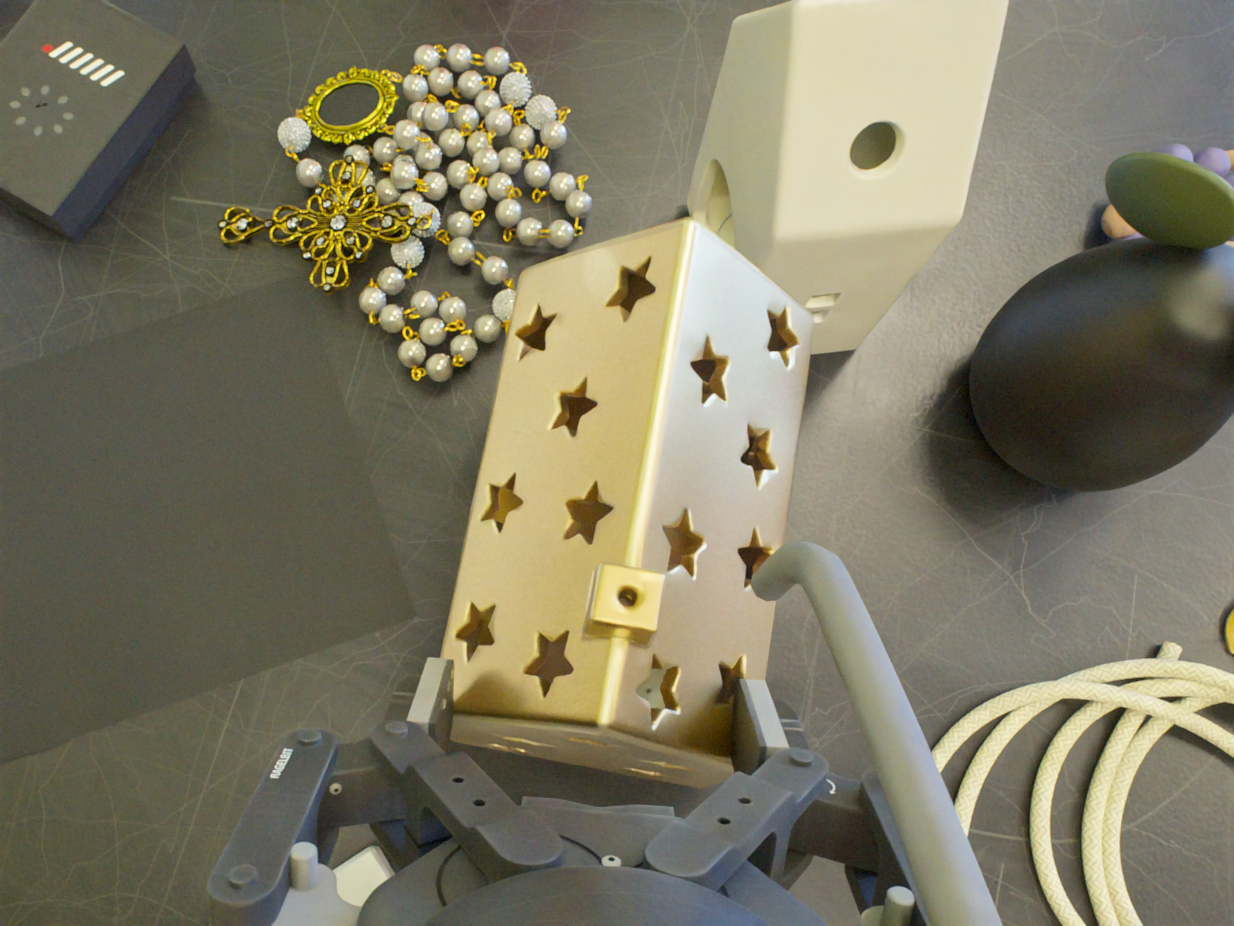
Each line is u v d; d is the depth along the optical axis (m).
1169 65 0.433
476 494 0.293
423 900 0.177
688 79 0.429
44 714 0.372
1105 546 0.388
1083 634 0.381
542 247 0.413
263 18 0.435
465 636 0.286
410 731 0.228
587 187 0.419
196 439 0.395
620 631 0.236
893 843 0.198
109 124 0.397
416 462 0.394
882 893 0.201
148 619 0.380
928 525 0.389
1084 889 0.362
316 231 0.400
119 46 0.404
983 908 0.064
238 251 0.412
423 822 0.207
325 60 0.430
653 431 0.252
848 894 0.361
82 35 0.405
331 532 0.387
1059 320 0.331
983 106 0.286
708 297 0.267
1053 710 0.375
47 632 0.379
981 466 0.394
